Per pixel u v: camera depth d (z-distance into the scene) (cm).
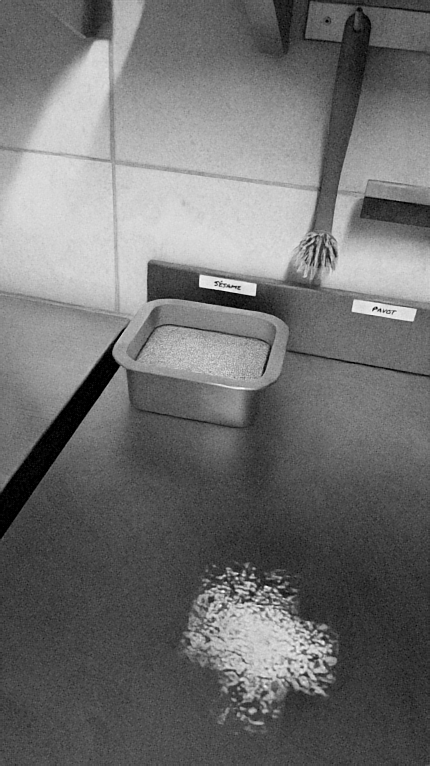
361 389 70.6
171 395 62.4
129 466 57.8
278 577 48.4
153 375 59.6
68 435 68.6
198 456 59.5
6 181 75.1
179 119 65.8
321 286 72.4
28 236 78.7
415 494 57.0
